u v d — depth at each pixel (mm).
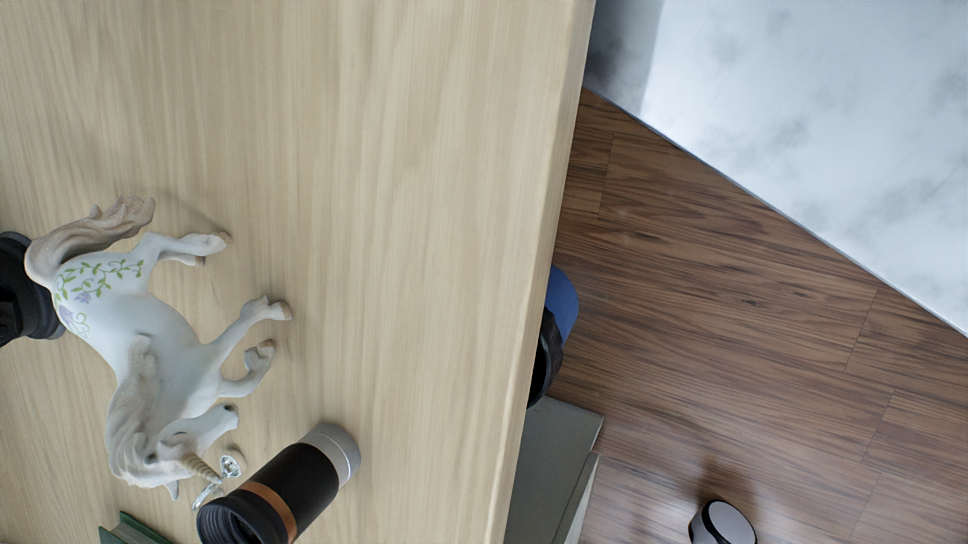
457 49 204
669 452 1081
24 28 293
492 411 249
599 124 943
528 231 216
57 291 224
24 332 351
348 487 304
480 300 234
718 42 230
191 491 367
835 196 231
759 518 1050
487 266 227
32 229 346
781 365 948
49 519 470
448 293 239
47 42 289
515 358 236
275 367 297
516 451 280
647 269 987
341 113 232
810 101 224
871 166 222
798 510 1015
